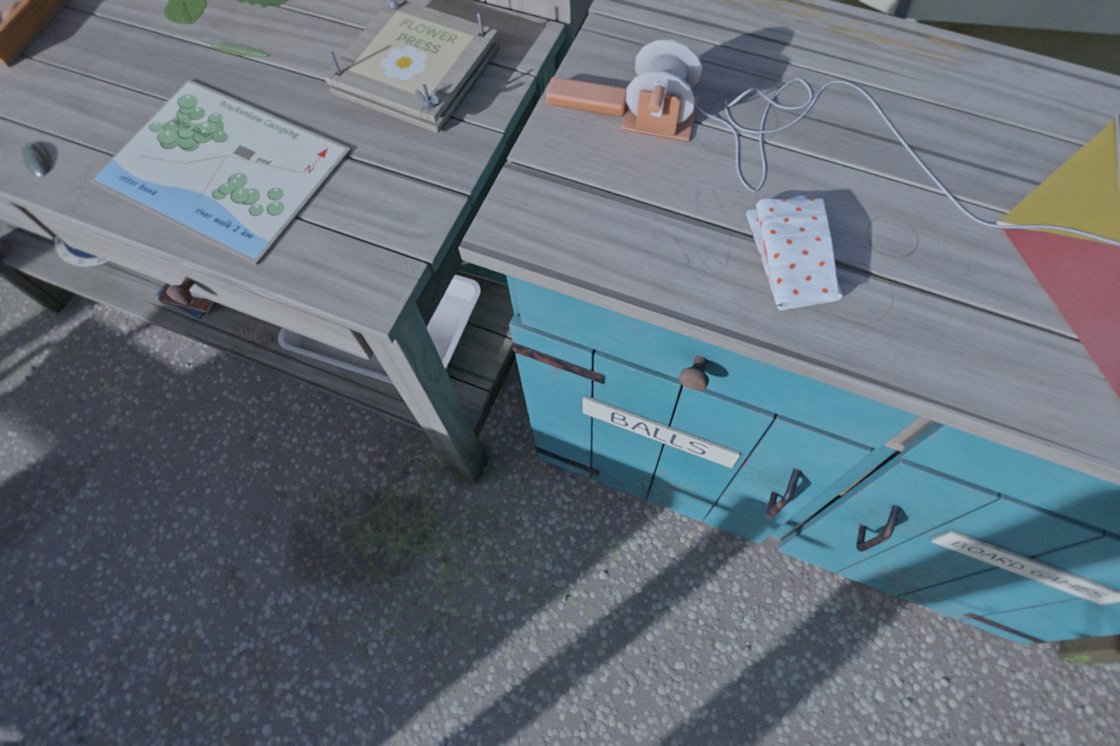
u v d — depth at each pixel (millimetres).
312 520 1551
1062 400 665
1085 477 704
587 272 738
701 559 1492
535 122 823
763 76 842
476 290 1457
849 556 1239
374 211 926
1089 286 707
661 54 771
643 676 1402
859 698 1373
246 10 1092
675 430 1022
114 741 1380
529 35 1048
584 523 1530
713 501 1266
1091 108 809
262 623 1465
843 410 782
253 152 967
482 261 762
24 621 1479
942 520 938
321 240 910
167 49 1064
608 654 1421
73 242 1073
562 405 1128
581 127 818
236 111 999
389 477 1585
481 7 1076
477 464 1520
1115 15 1434
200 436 1639
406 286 877
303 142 971
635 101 779
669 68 760
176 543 1538
